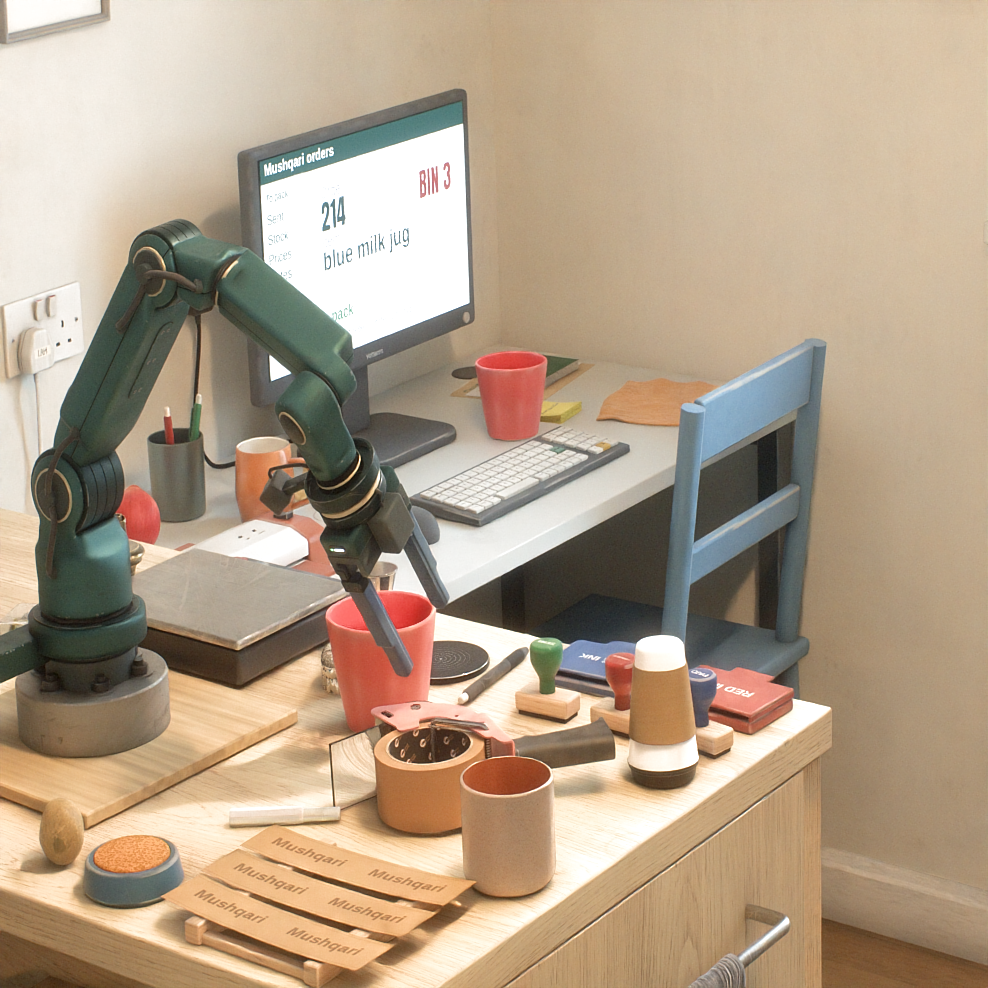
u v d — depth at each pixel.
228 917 2.222
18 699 2.580
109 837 2.419
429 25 4.350
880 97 4.065
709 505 4.412
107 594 2.551
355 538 2.382
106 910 2.286
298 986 2.148
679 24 4.256
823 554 4.297
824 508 4.278
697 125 4.275
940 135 4.017
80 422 2.499
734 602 4.422
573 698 2.613
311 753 2.572
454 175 4.143
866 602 4.266
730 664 4.092
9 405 3.699
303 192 3.862
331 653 2.704
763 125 4.201
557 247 4.492
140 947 2.239
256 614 2.768
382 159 3.998
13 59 3.632
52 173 3.715
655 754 2.453
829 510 4.273
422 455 4.022
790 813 2.575
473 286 4.218
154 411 3.934
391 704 2.583
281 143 3.820
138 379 2.485
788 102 4.165
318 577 2.862
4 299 3.669
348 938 2.177
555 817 2.417
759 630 4.216
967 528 4.127
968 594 4.150
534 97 4.457
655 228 4.364
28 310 3.695
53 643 2.547
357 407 4.082
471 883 2.250
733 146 4.242
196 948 2.215
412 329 4.104
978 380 4.063
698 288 4.338
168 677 2.727
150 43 3.840
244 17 3.993
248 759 2.566
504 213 4.545
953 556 4.152
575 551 4.602
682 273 4.350
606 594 4.580
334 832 2.408
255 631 2.724
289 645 2.773
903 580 4.216
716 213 4.287
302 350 2.361
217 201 3.992
